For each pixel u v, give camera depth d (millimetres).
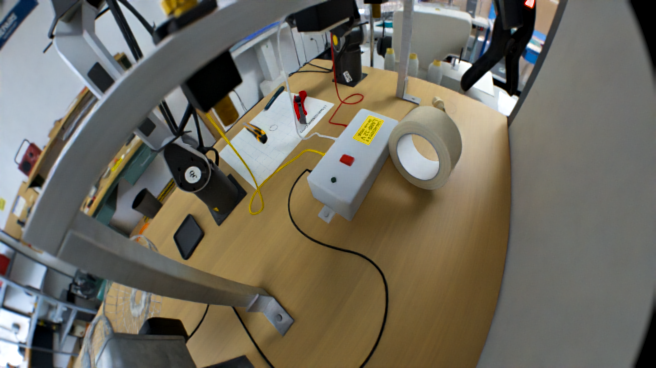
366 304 210
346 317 207
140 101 51
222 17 63
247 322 226
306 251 267
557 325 54
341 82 497
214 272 277
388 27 2029
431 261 216
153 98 56
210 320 233
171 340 132
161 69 53
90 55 77
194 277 118
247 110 2254
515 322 110
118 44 770
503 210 213
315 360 186
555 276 79
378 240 251
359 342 188
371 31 487
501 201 222
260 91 2286
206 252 302
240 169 397
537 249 121
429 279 205
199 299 123
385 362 167
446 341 158
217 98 98
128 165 886
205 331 224
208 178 258
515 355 85
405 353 167
